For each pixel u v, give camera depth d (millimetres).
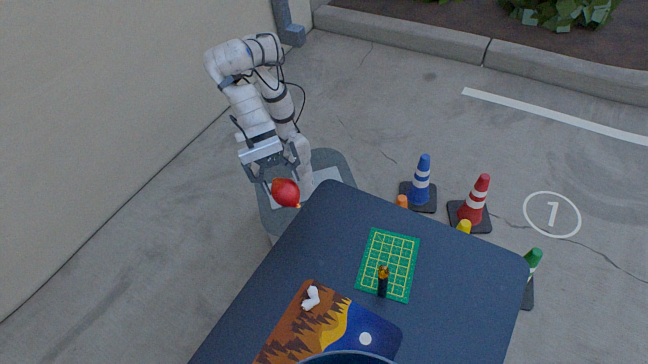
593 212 1750
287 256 943
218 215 1963
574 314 1467
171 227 1944
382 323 814
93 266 1839
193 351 1533
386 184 1982
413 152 2109
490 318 800
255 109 794
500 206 1827
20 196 1562
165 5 1848
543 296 1529
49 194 1673
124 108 1864
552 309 1491
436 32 2616
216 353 811
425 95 2412
